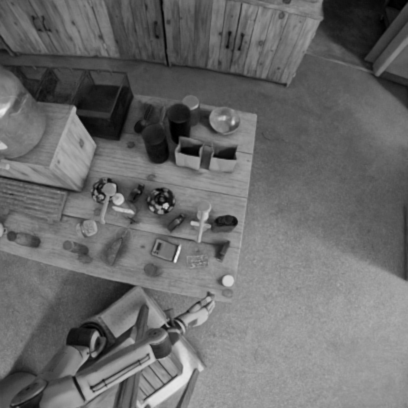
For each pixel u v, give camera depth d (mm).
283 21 1749
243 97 2432
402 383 1760
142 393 1427
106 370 619
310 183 2215
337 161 2291
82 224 1064
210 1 1702
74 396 555
